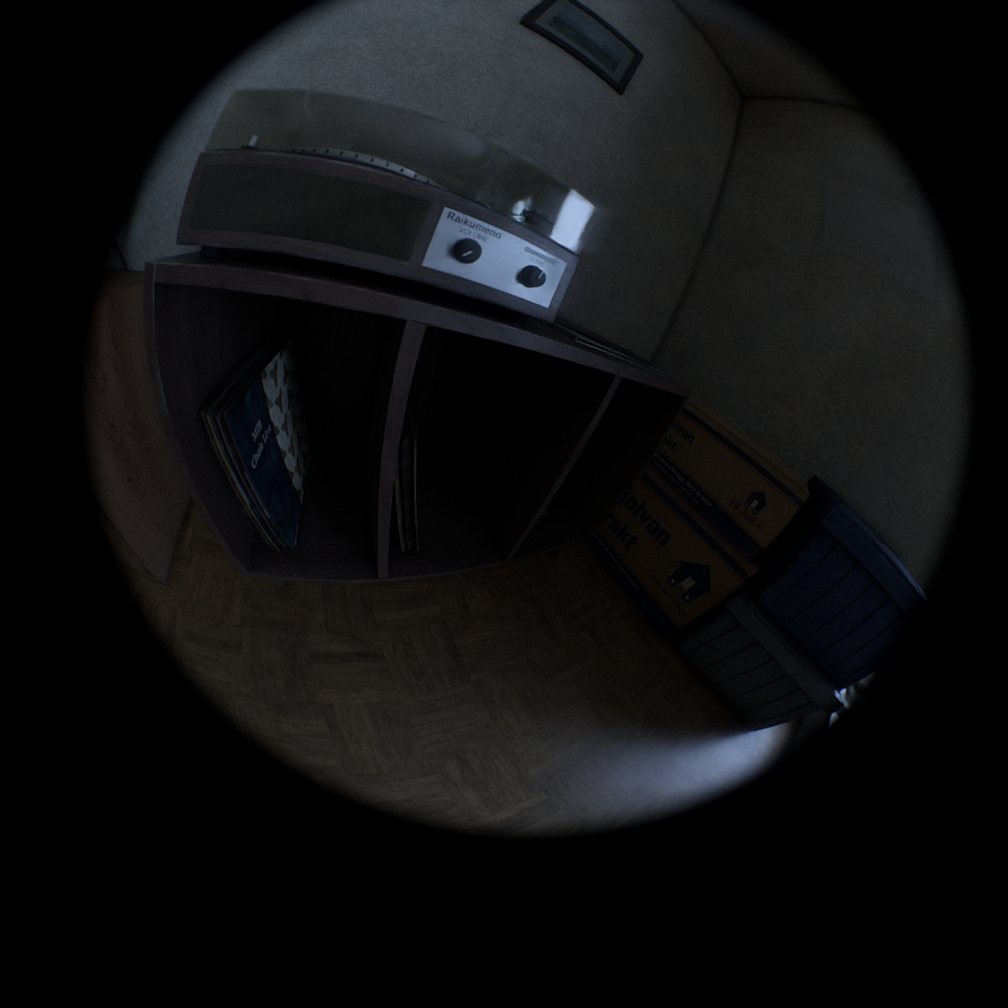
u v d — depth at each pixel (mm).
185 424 121
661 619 541
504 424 589
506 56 287
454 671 330
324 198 131
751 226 727
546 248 250
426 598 473
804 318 586
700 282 963
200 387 151
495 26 205
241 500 216
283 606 267
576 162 549
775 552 452
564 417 437
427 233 192
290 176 103
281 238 128
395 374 217
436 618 435
